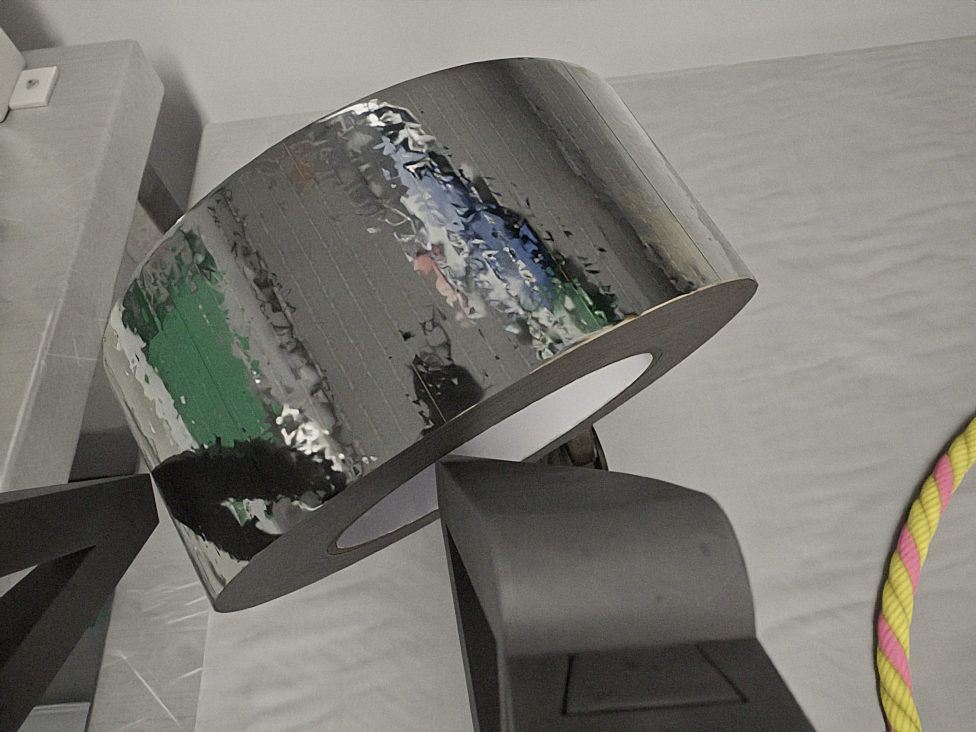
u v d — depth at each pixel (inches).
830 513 12.67
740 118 17.72
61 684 33.16
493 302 3.65
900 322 14.47
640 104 18.27
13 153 15.31
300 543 4.34
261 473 3.81
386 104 3.99
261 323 3.82
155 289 4.17
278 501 3.76
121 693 12.22
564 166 4.11
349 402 3.62
